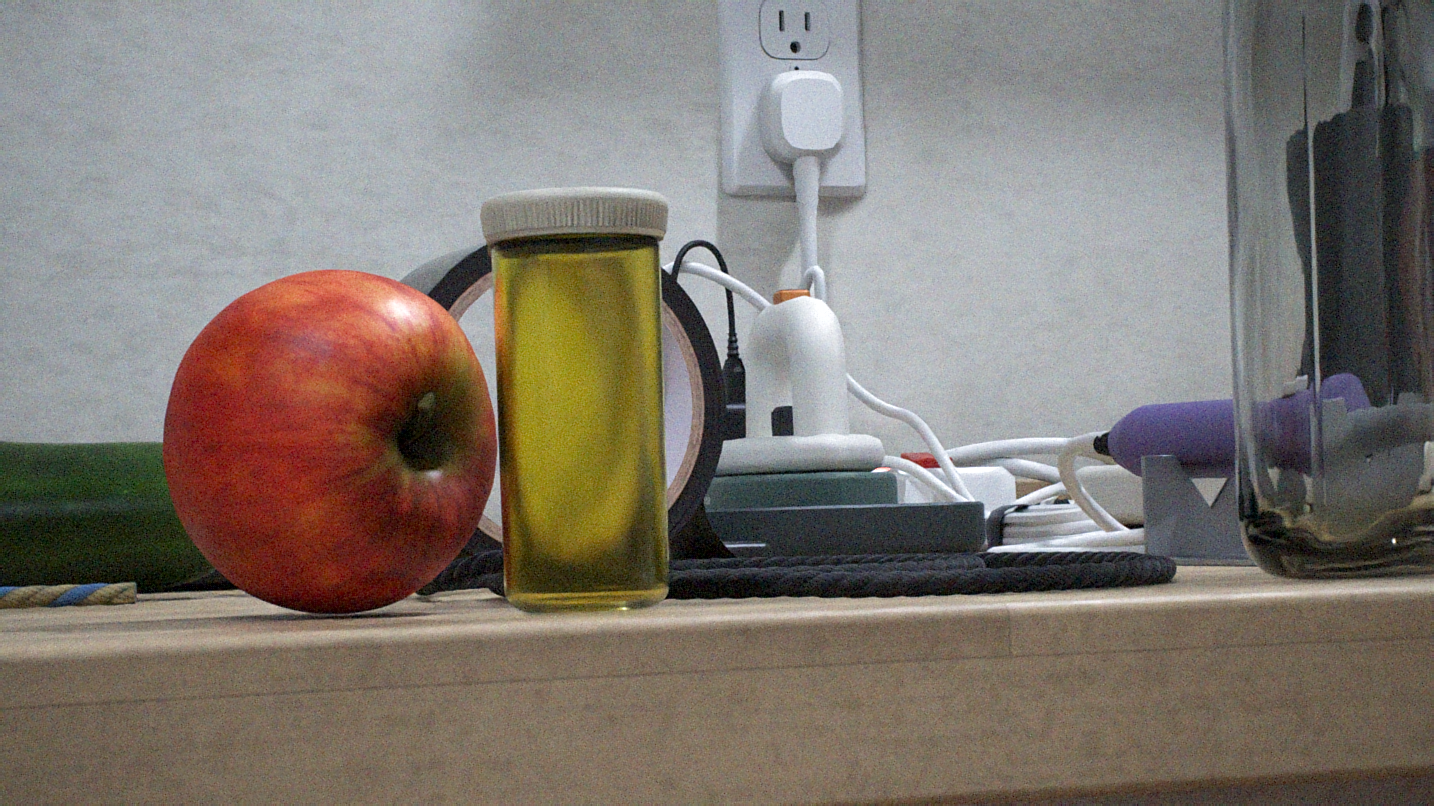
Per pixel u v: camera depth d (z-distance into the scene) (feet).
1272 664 1.793
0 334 3.774
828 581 1.842
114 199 3.832
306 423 1.737
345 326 1.758
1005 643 1.730
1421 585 1.843
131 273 3.836
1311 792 2.042
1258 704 1.788
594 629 1.641
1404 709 1.823
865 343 4.202
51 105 3.810
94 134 3.827
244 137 3.896
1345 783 2.052
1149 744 1.760
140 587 2.404
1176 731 1.767
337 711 1.587
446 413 1.805
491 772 1.615
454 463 1.812
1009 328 4.284
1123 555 2.212
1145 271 4.368
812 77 4.107
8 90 3.792
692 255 4.114
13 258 3.784
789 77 4.098
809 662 1.685
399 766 1.597
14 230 3.786
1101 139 4.351
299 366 1.745
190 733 1.558
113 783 1.543
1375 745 1.815
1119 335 4.348
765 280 4.152
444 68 3.998
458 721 1.610
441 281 2.448
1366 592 1.821
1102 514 3.003
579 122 4.064
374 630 1.602
